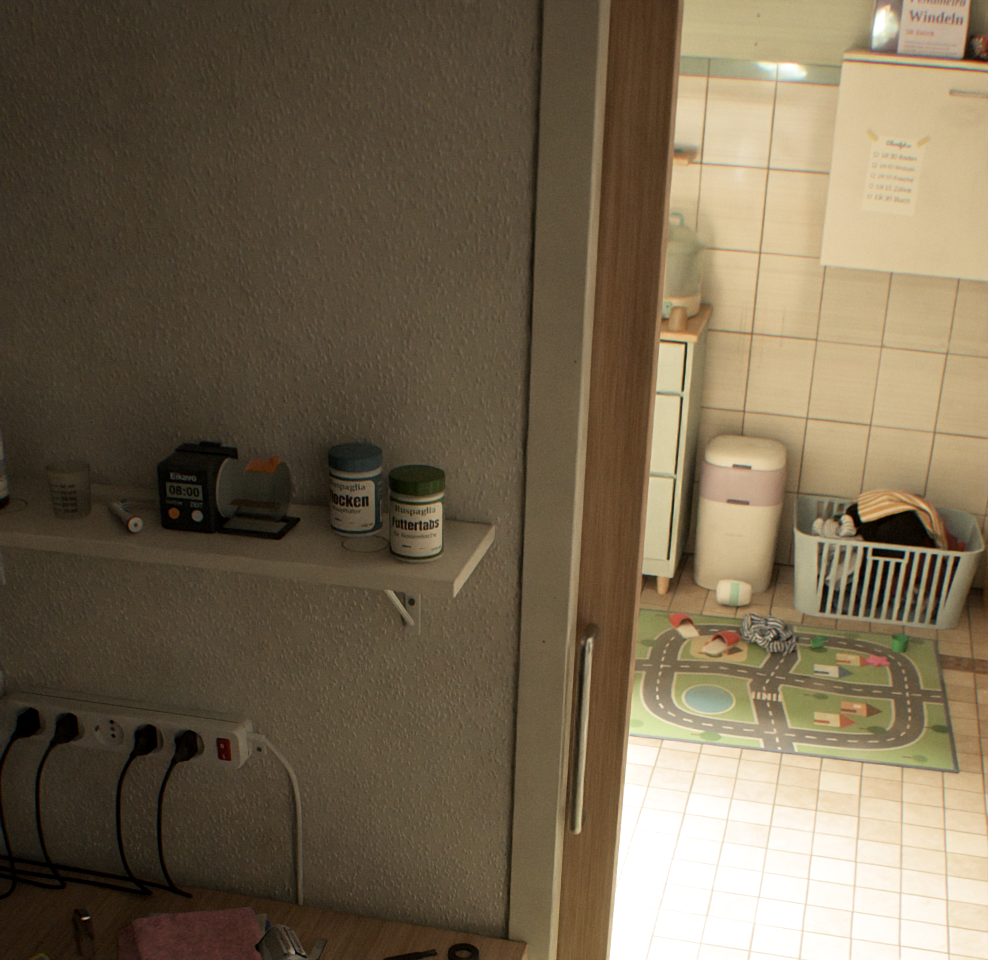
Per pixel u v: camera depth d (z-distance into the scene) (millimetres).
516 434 1521
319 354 1528
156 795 1870
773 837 3480
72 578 1739
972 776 3755
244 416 1584
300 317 1513
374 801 1792
